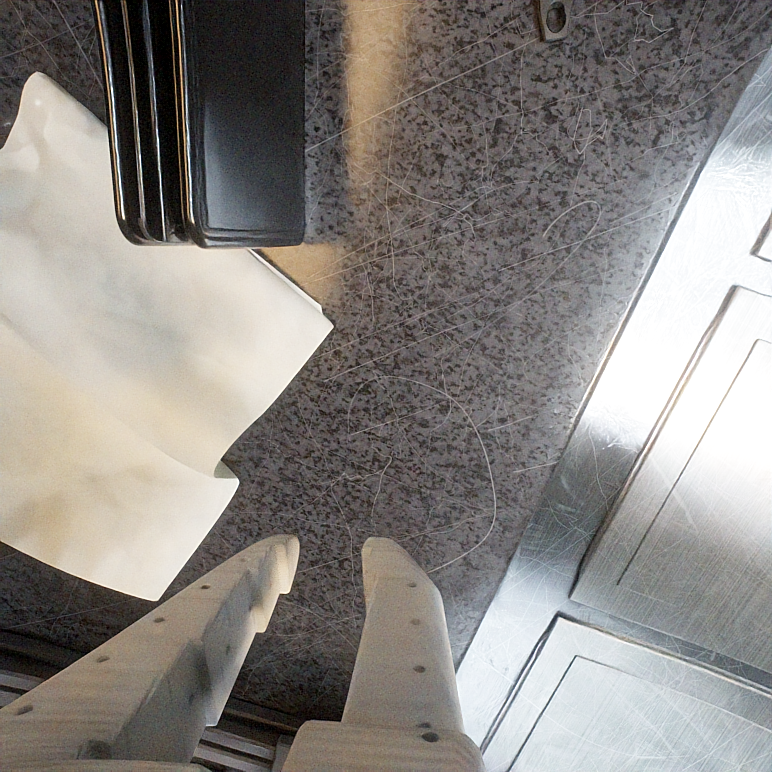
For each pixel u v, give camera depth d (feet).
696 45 0.541
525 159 0.587
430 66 0.572
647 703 1.327
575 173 0.586
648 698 1.322
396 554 0.335
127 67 0.347
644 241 0.597
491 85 0.571
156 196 0.381
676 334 1.092
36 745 0.197
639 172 0.578
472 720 1.437
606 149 0.575
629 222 0.593
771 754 1.321
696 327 1.084
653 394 1.132
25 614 0.861
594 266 0.611
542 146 0.582
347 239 0.633
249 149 0.435
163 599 0.820
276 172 0.508
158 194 0.383
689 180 0.575
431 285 0.637
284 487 0.740
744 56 0.540
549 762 1.416
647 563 1.218
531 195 0.597
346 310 0.658
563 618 1.314
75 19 0.600
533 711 1.381
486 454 0.691
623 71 0.553
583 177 0.586
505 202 0.602
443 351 0.659
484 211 0.607
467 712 1.431
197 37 0.337
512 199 0.600
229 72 0.385
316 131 0.603
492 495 0.707
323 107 0.596
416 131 0.592
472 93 0.575
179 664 0.248
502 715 1.409
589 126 0.571
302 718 0.857
